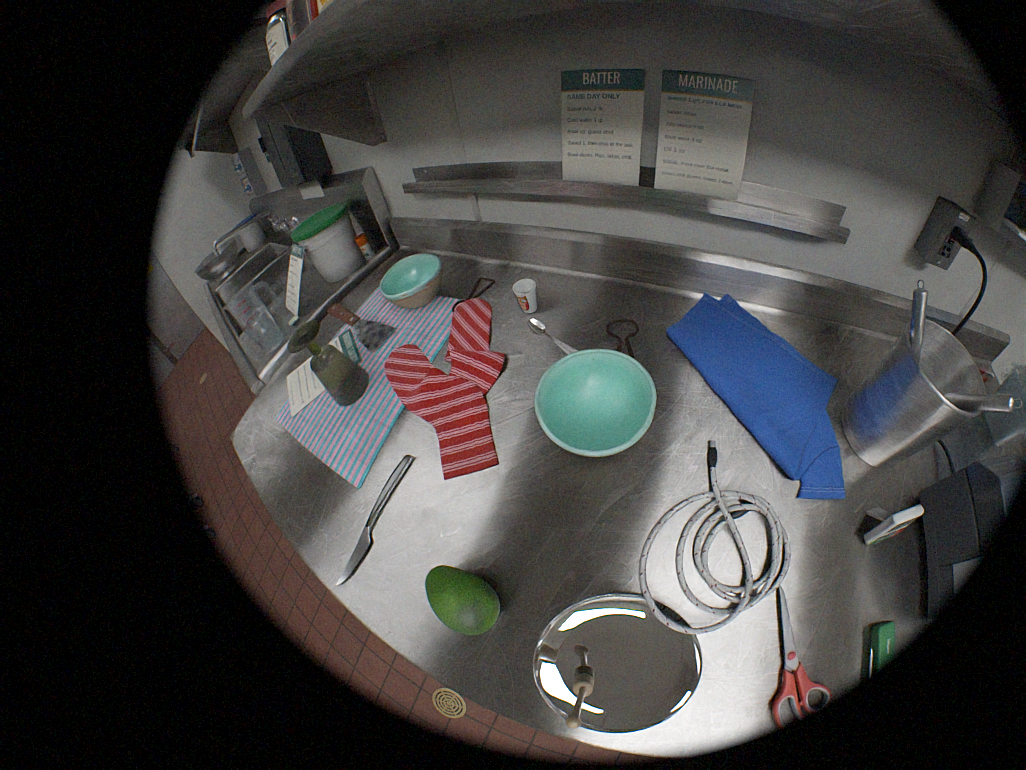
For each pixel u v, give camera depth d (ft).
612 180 1.559
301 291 2.205
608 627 0.683
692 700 0.433
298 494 0.891
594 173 1.565
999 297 0.984
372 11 0.478
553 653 0.597
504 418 1.337
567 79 1.290
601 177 1.567
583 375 1.390
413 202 2.258
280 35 0.602
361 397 1.372
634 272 1.966
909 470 0.911
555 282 2.080
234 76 1.067
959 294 1.180
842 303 1.563
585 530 0.970
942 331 0.851
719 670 0.513
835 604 0.592
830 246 1.455
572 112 1.394
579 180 1.614
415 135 1.768
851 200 1.230
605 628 0.680
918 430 0.733
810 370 1.434
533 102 1.440
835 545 0.779
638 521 0.991
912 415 0.752
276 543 2.125
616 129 1.389
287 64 0.549
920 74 0.625
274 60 0.691
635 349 1.631
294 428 1.158
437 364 1.569
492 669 0.531
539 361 1.586
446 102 1.537
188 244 2.179
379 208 2.283
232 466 2.754
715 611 0.683
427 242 2.415
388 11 0.531
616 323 1.778
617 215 1.821
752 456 1.147
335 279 2.247
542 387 1.214
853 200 1.224
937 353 0.896
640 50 1.109
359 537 0.830
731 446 1.194
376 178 2.175
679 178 1.442
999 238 0.804
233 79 1.103
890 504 0.827
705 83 1.124
